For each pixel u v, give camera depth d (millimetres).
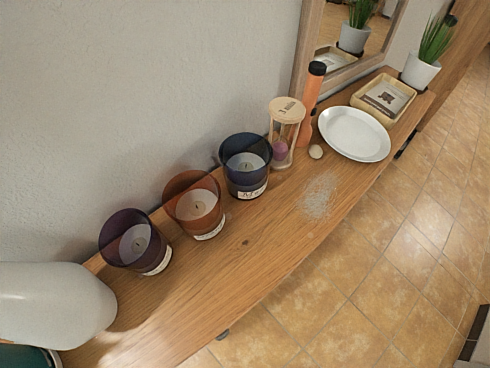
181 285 273
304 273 940
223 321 248
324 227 314
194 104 263
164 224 321
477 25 724
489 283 807
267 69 304
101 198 256
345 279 914
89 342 223
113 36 143
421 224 1038
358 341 759
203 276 280
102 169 229
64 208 220
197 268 286
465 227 1005
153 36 167
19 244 194
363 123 433
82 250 288
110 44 146
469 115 1641
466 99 1817
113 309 236
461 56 895
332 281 913
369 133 417
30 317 119
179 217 278
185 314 252
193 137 305
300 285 912
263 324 827
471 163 1283
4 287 107
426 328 747
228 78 269
